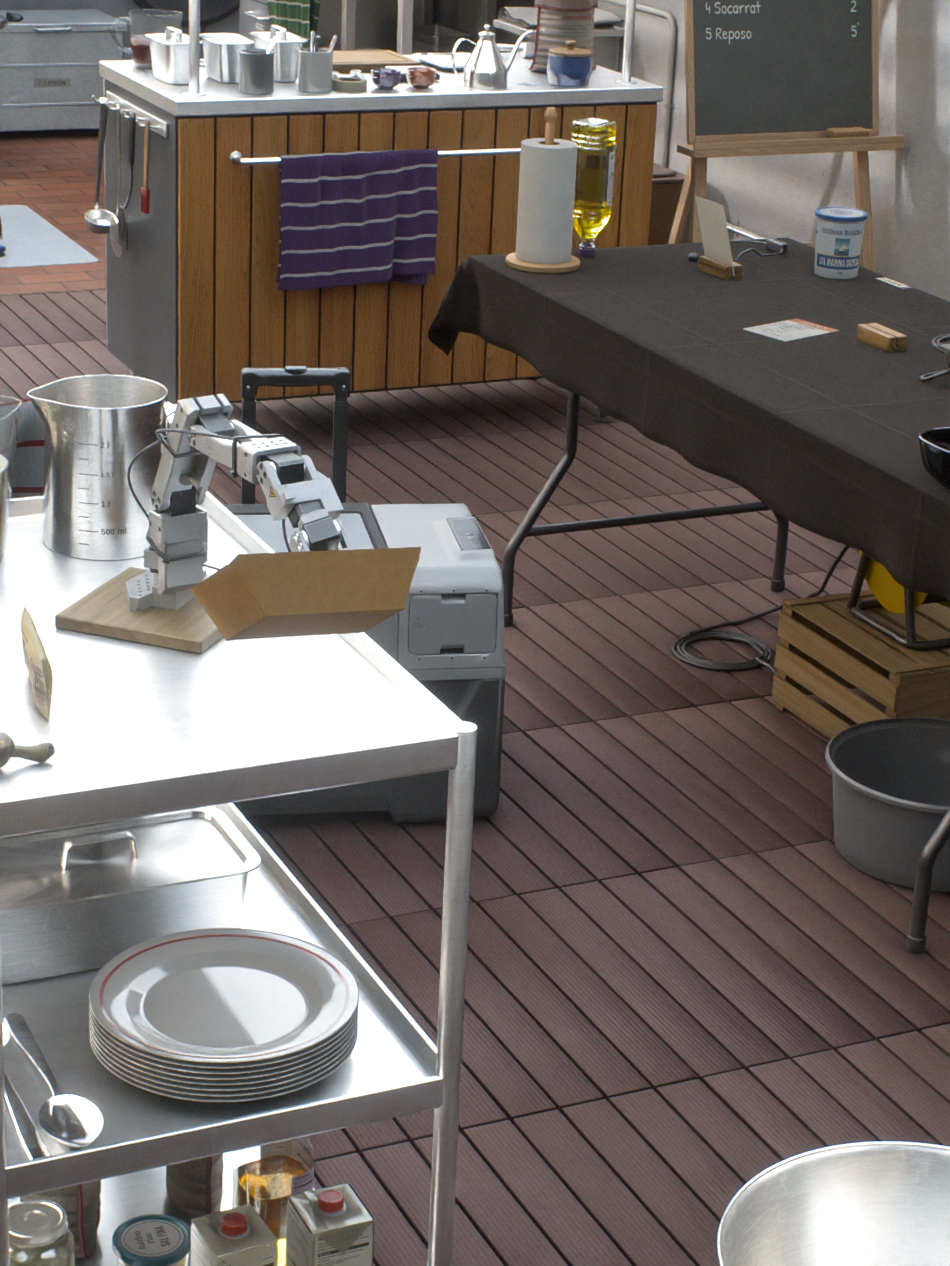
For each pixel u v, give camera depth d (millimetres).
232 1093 2360
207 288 5916
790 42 6583
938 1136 3375
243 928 2589
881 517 3750
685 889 4038
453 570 4081
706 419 4189
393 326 6162
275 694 2411
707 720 4709
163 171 5877
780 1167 1265
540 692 4803
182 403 2430
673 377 4277
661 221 7635
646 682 4875
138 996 2476
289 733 2324
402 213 5995
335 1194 2519
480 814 4222
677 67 7808
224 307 5951
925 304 4762
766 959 3827
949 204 6586
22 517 2869
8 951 2564
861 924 3951
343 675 2465
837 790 4137
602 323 4506
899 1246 1301
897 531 3707
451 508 4370
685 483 6116
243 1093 2360
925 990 3759
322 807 4163
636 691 4839
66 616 2543
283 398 6120
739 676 4926
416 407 6649
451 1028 2388
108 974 2491
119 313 6343
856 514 3818
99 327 7305
